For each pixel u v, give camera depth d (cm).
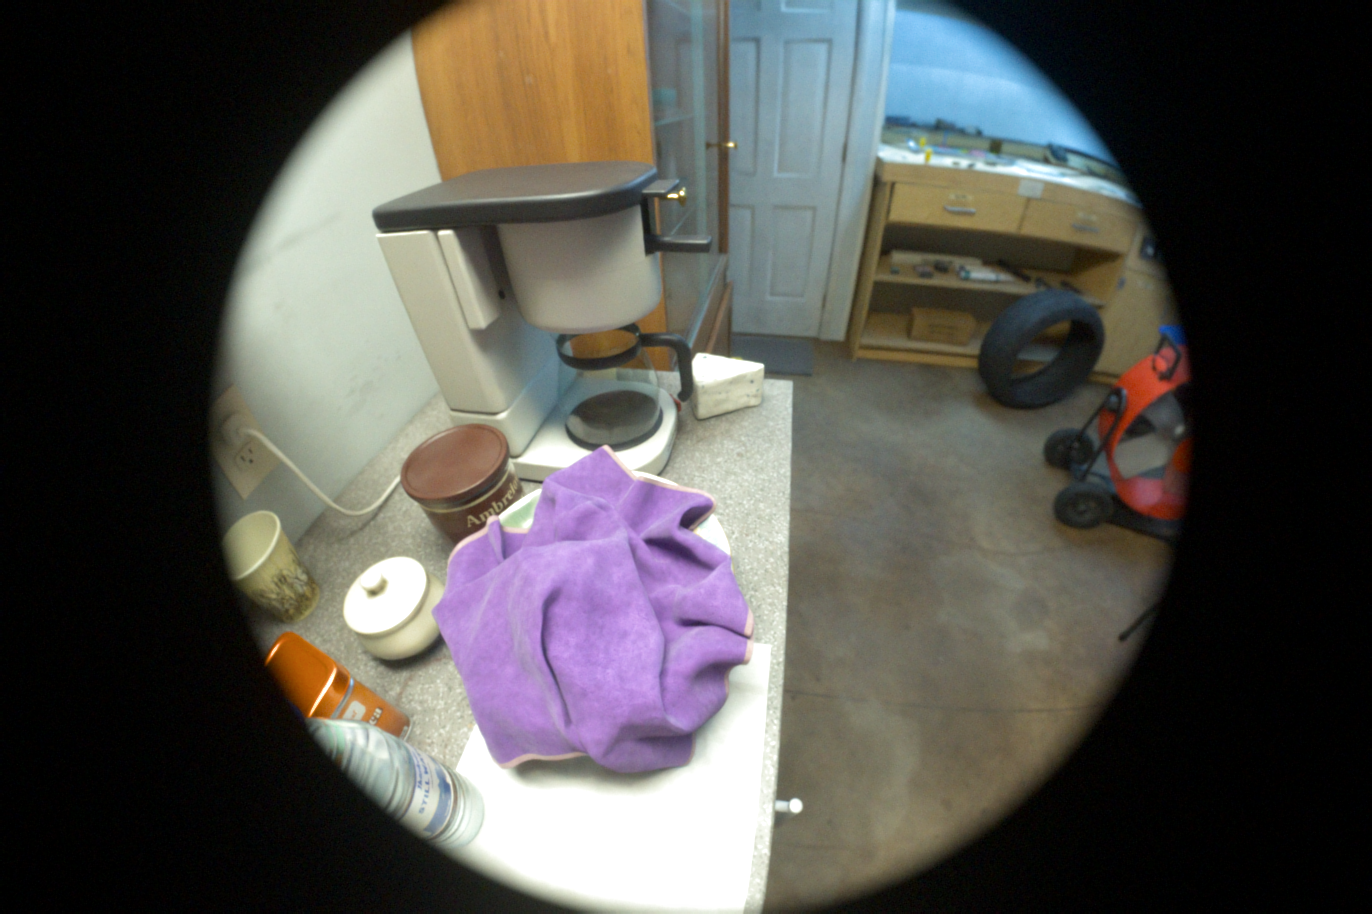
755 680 35.7
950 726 104.7
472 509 38.5
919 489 170.8
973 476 175.0
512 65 53.1
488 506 39.6
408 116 55.9
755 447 58.5
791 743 104.9
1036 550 145.3
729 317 164.9
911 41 353.4
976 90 365.6
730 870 25.2
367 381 57.1
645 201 42.7
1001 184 175.3
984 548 147.7
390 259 36.8
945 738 102.5
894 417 206.7
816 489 172.6
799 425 203.9
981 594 134.1
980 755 97.9
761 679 35.7
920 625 127.7
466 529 39.5
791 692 115.0
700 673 27.5
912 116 395.5
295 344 45.6
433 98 56.9
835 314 256.7
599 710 23.9
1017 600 131.2
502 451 40.4
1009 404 204.5
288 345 44.6
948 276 217.1
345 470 54.6
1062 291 178.0
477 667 26.8
